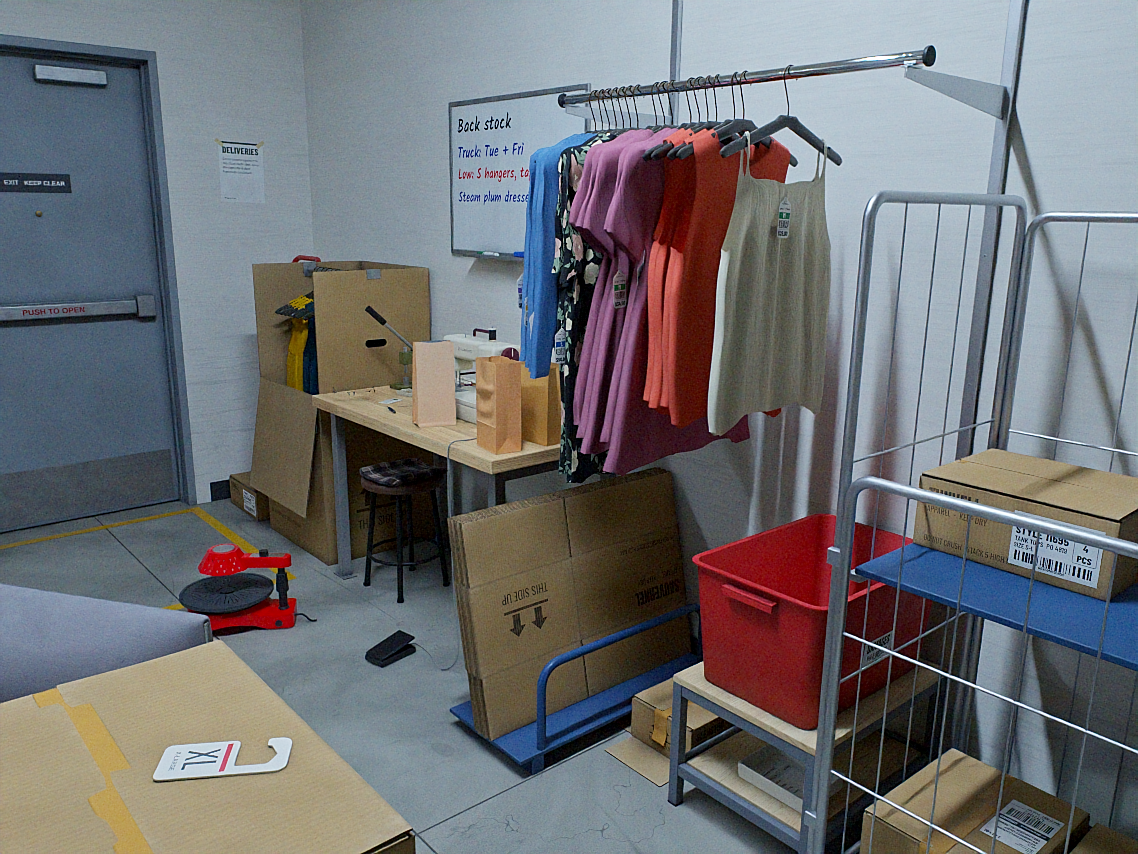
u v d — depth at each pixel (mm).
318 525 3828
